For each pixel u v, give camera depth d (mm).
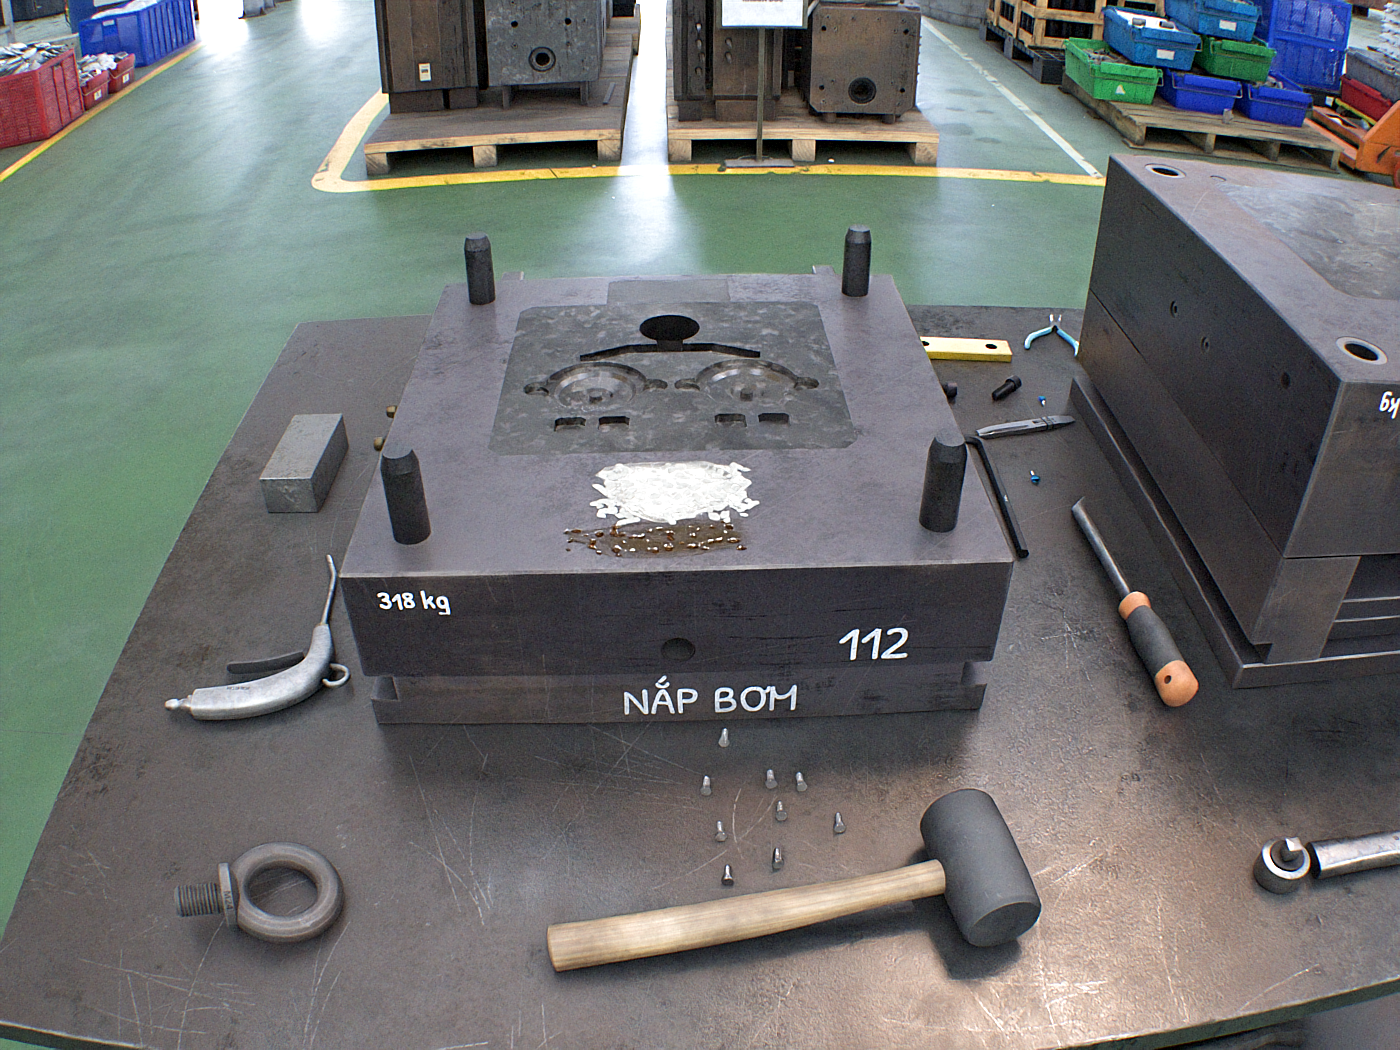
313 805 809
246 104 5466
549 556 806
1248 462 877
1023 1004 674
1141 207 1063
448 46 4334
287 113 5207
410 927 724
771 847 789
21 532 2280
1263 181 1101
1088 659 947
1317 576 834
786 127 4220
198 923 710
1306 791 810
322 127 4916
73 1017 631
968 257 3506
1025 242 3639
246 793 814
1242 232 954
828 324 1113
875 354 1061
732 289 1179
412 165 4320
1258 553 863
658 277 1205
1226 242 928
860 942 721
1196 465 980
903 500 865
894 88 4190
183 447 2570
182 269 3520
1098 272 1200
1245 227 967
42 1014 628
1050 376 1365
